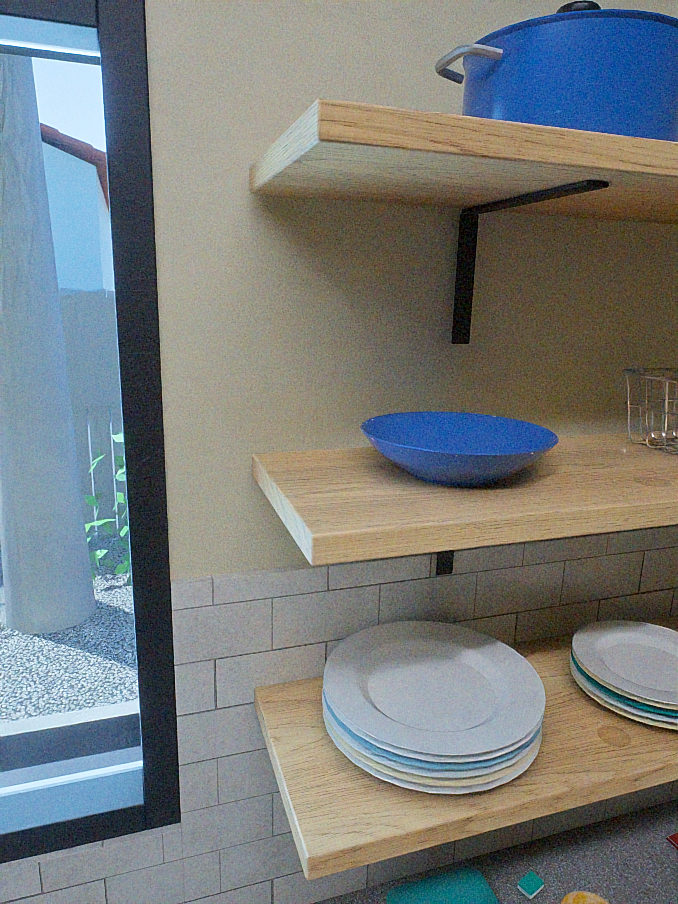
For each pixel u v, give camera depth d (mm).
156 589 765
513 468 606
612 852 1047
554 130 486
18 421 3100
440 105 739
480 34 734
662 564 1010
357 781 672
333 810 634
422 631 850
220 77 660
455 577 888
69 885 813
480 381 843
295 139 487
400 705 718
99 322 4350
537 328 851
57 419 3196
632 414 937
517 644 944
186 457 744
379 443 626
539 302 843
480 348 832
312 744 725
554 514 574
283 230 717
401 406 816
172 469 742
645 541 986
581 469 716
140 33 623
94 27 611
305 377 766
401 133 450
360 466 705
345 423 797
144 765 816
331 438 796
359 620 855
